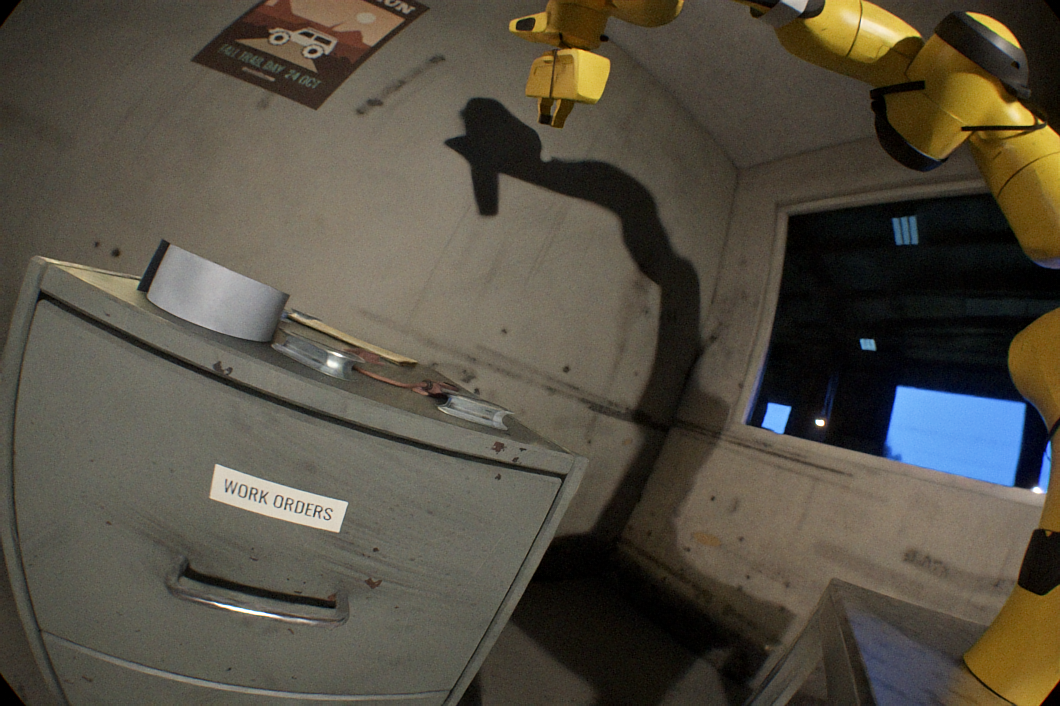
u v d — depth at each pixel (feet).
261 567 0.508
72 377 0.298
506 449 0.798
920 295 11.172
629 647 2.485
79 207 1.083
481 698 1.497
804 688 1.443
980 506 1.136
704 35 2.768
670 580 3.239
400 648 0.674
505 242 2.972
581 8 0.900
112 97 0.991
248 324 0.612
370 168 2.311
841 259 14.624
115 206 1.276
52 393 0.269
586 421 3.620
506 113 2.816
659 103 3.879
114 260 1.349
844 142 3.206
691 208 4.276
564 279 3.315
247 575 0.489
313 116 1.989
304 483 0.566
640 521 4.029
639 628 2.877
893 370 17.308
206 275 0.503
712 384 4.100
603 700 1.678
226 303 0.548
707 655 2.348
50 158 0.798
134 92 1.098
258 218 1.938
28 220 0.797
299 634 0.537
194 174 1.598
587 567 3.942
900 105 0.587
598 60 0.993
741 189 4.800
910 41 0.424
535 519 0.854
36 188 0.783
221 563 0.460
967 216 6.955
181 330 0.436
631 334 3.831
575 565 3.824
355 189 2.282
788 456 2.891
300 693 0.521
